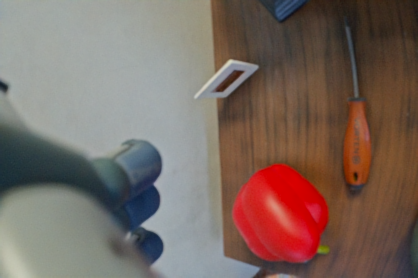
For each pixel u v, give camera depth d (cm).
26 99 14.5
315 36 19.9
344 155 18.4
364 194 19.3
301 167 23.1
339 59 19.0
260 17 22.9
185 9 26.8
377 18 15.8
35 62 14.7
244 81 25.4
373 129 18.2
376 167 18.4
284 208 17.9
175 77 26.5
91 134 19.3
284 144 23.8
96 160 5.5
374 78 17.3
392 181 17.4
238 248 29.4
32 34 14.0
